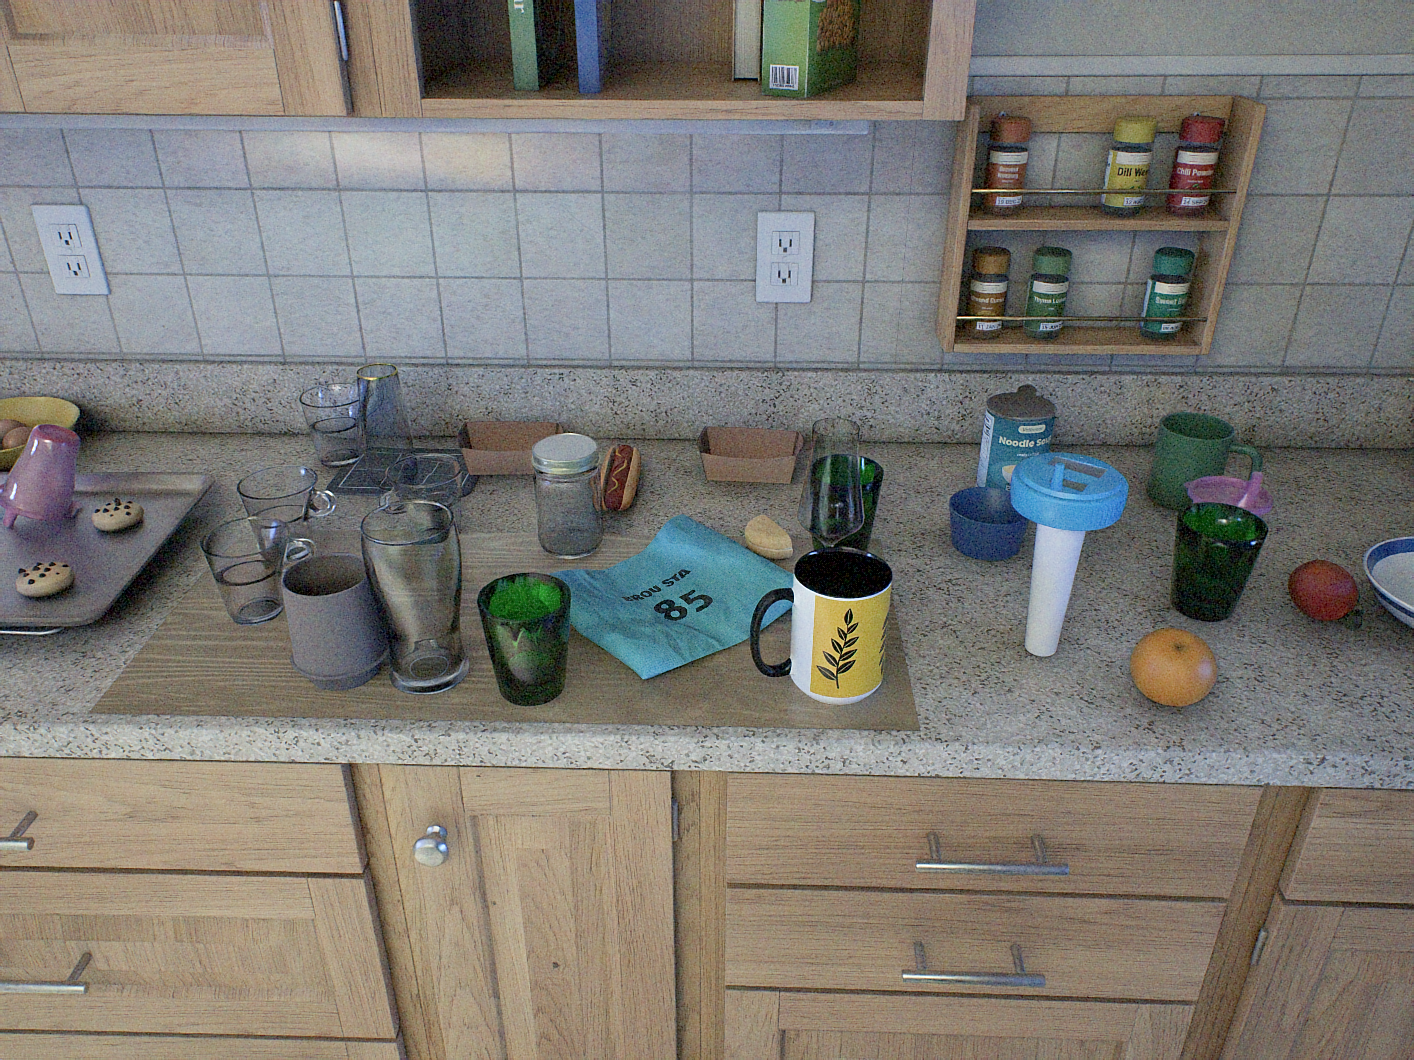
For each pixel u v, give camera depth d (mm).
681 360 1464
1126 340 1373
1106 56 1268
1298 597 1097
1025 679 1040
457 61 1251
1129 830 1038
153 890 1123
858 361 1455
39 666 1061
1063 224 1290
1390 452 1466
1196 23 1257
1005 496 1266
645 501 1351
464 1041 1219
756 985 1159
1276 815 1049
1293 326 1412
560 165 1349
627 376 1463
